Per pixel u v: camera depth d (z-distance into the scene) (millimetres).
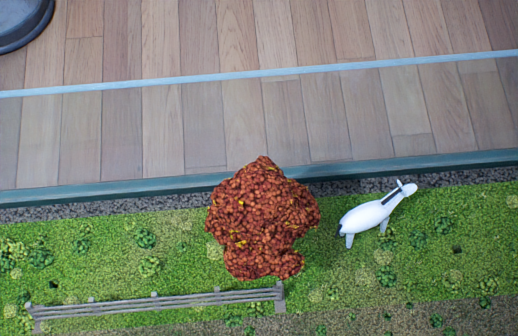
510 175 681
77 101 1719
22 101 1724
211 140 1660
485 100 1693
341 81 1728
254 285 619
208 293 588
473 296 610
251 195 518
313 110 1692
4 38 1752
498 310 609
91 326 606
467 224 641
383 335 607
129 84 1739
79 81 1746
